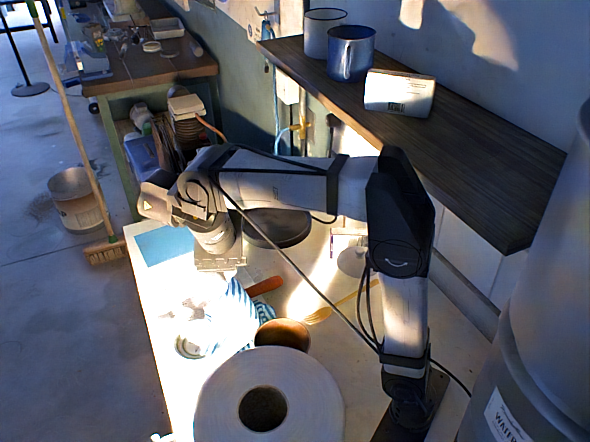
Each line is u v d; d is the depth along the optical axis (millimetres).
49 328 2049
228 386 585
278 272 1025
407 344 620
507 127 690
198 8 2287
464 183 577
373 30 826
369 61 821
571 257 313
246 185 544
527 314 374
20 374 1869
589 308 306
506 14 661
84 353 1942
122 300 2170
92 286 2245
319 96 813
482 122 705
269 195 546
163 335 897
